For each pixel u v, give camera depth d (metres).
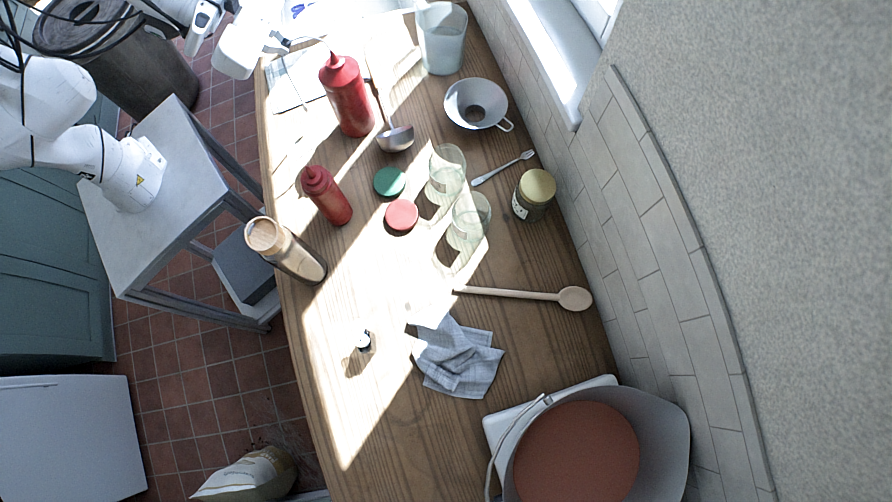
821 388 0.263
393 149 0.804
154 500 1.388
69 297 1.320
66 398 1.134
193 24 0.487
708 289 0.409
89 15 1.281
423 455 0.690
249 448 1.487
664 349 0.539
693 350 0.463
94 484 1.125
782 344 0.308
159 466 1.436
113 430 1.305
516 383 0.727
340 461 0.684
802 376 0.284
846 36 0.183
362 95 0.756
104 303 1.594
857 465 0.237
